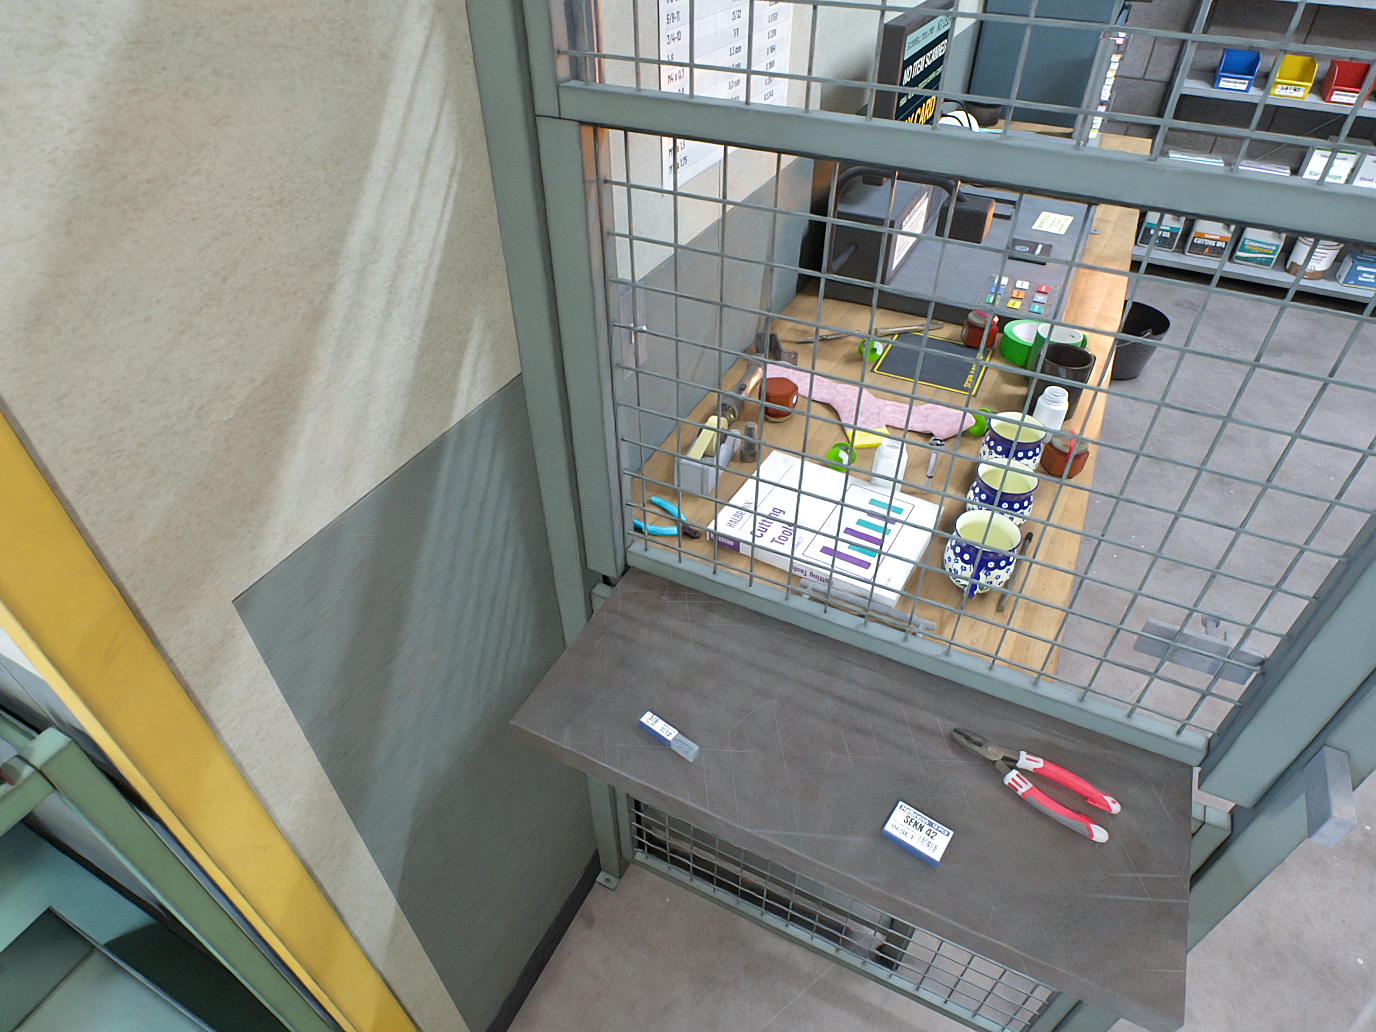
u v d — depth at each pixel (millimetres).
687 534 1151
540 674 1187
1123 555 2468
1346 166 3424
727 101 657
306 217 604
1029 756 866
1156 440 2936
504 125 733
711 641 1009
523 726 913
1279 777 791
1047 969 722
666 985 1544
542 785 1311
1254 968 1560
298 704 749
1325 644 686
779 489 1205
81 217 466
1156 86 3832
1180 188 539
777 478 1226
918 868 787
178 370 548
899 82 1485
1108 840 808
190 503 587
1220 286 3951
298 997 977
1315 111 3615
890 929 1348
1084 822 808
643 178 1036
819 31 1439
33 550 493
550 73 696
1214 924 943
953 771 869
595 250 800
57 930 1187
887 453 1180
